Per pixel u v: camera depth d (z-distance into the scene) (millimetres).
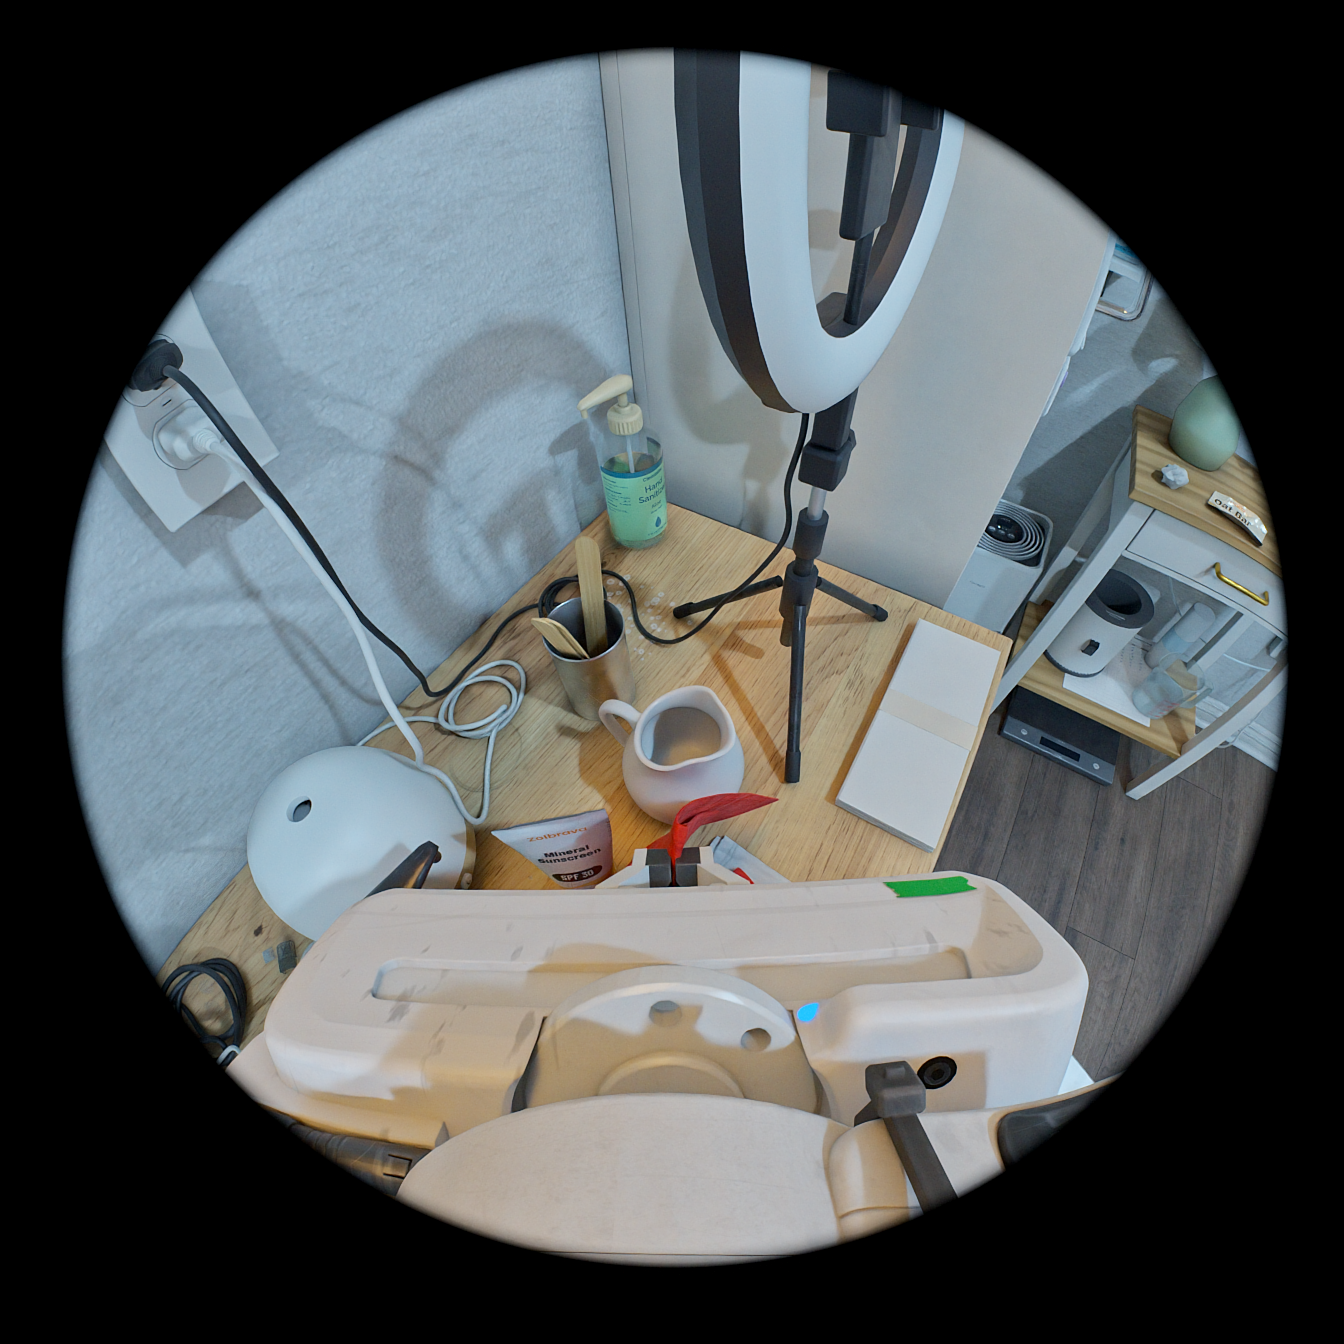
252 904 367
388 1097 92
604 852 295
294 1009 104
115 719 263
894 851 375
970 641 464
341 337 293
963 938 125
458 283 340
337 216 253
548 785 418
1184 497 730
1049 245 277
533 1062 99
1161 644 1126
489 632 512
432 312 335
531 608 525
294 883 264
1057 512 1198
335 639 386
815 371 189
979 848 1170
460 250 329
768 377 178
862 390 425
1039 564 1073
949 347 362
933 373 382
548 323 424
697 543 571
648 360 521
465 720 456
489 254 348
